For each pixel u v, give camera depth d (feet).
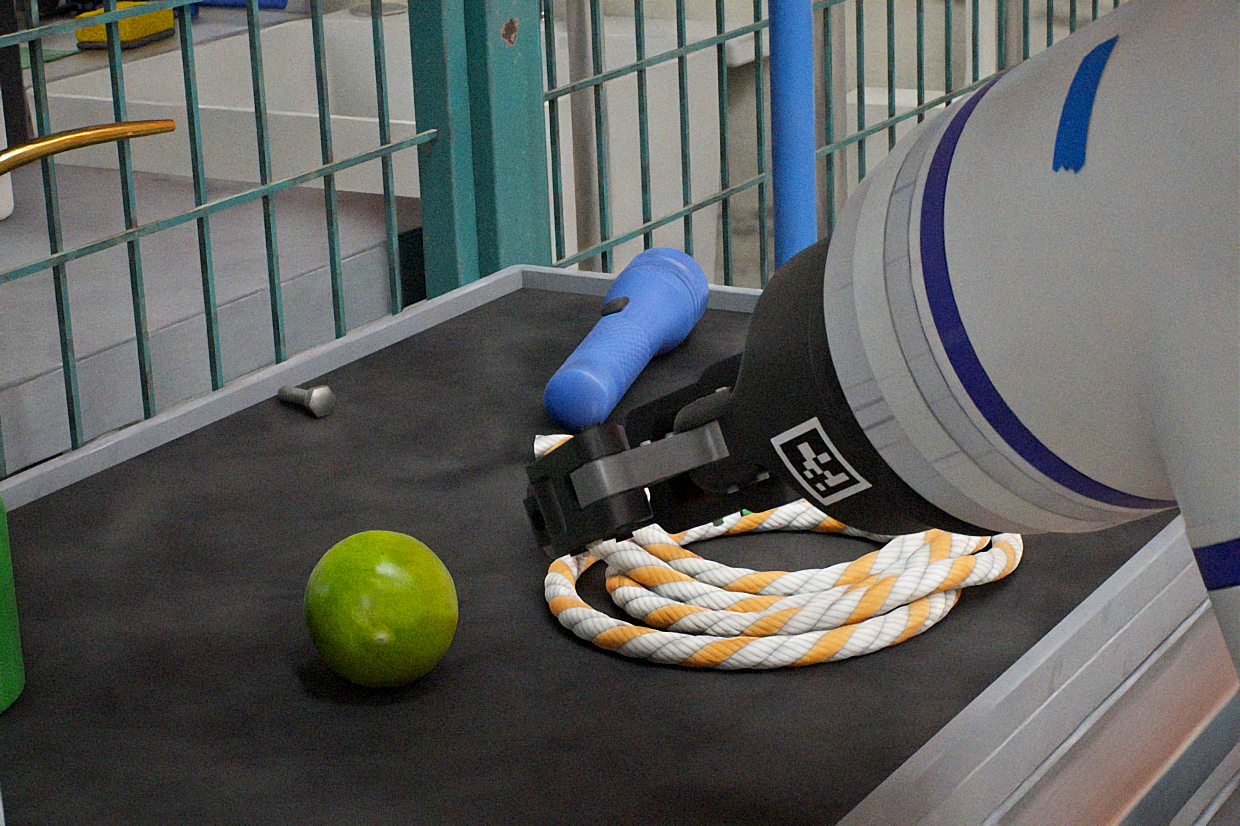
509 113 4.686
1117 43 1.647
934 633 3.028
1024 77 1.753
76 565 3.366
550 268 4.610
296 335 4.621
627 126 8.502
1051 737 2.910
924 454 1.840
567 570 3.176
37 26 3.762
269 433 3.869
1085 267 1.636
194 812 2.660
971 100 1.821
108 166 8.553
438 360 4.202
